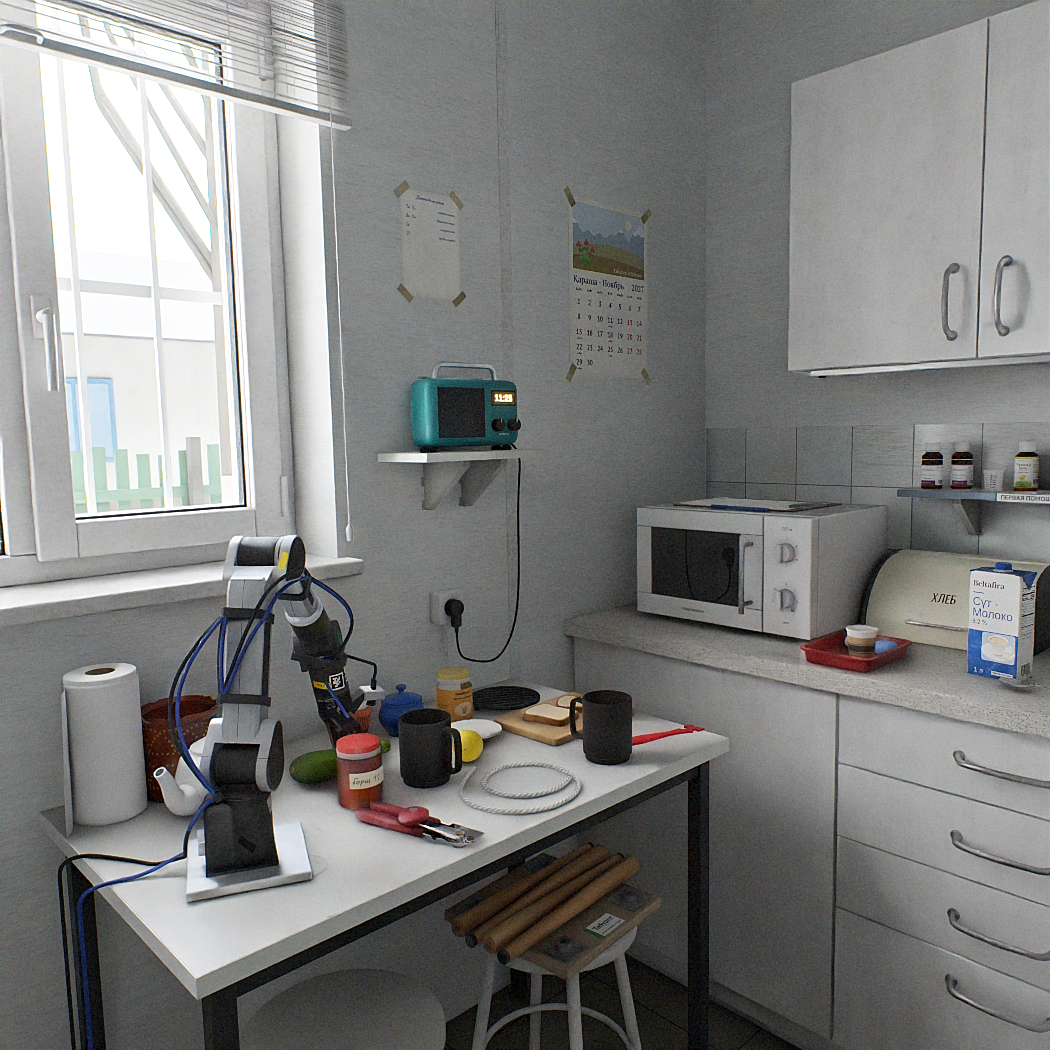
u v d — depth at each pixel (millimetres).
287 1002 1343
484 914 1501
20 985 1348
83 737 1275
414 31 1729
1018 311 1610
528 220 1971
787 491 2318
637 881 2066
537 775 1445
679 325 2378
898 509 2107
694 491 2475
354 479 1701
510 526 1992
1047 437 1861
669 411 2372
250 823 1129
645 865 2043
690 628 2000
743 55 2300
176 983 1520
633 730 1651
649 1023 1942
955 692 1485
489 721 1665
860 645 1631
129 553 1564
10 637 1307
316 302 1659
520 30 1918
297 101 1644
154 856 1192
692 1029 1657
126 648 1425
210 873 1109
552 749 1561
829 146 1843
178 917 1039
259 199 1665
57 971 1384
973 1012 1518
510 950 1400
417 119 1748
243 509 1685
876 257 1792
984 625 1563
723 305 2412
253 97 1467
